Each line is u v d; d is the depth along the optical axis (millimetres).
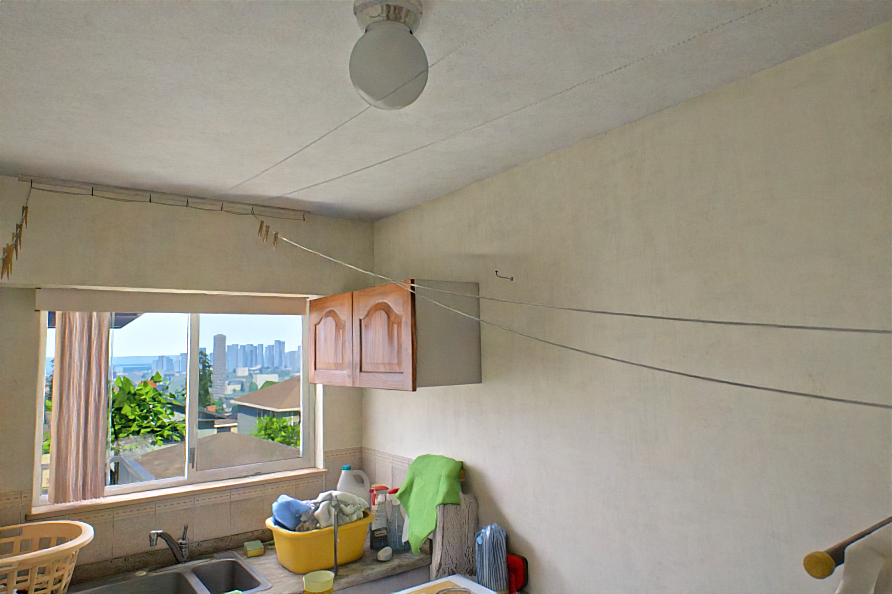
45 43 1233
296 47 1273
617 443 1732
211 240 2515
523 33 1238
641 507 1658
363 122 1696
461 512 2181
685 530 1547
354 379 2420
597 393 1799
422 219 2633
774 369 1380
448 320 2183
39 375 2314
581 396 1850
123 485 2482
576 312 1880
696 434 1532
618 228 1760
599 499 1777
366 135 1799
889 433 1194
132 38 1222
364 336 2366
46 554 1767
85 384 2304
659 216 1648
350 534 2355
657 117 1666
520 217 2111
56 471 2266
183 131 1733
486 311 2245
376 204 2642
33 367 2229
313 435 2957
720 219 1503
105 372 2386
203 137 1784
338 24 1188
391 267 2839
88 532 1956
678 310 1588
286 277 2698
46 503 2289
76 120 1635
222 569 2435
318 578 1756
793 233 1358
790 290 1359
